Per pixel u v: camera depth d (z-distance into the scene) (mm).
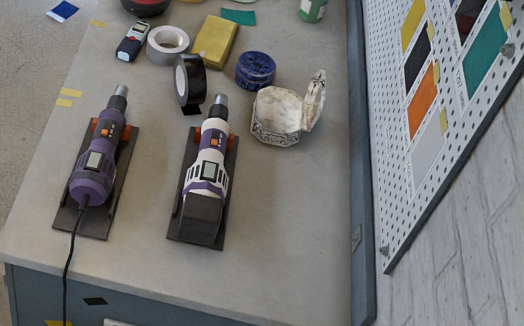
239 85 1729
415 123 1153
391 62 1390
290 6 1988
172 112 1659
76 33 3266
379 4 1596
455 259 907
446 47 1073
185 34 1803
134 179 1505
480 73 912
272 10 1971
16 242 1378
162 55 1757
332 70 1788
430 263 994
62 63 3107
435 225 1007
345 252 1380
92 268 1340
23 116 2859
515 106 821
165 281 1323
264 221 1432
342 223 1432
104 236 1386
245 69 1693
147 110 1661
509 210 782
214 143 1467
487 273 803
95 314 1480
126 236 1396
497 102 852
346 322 1266
